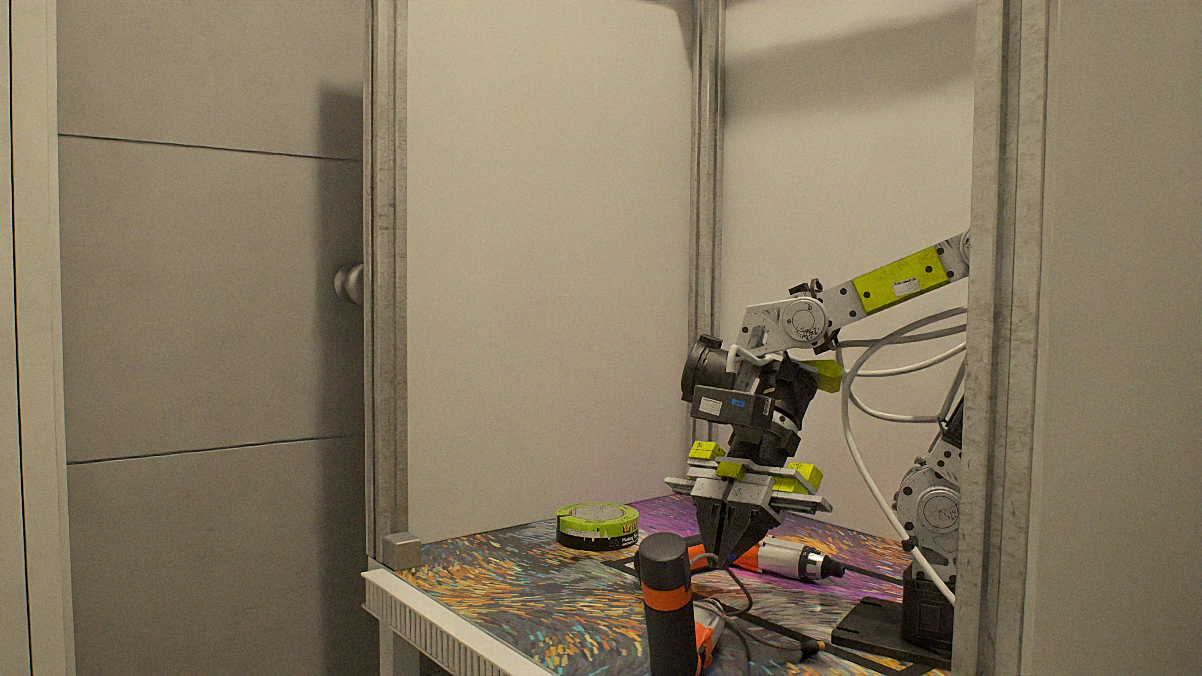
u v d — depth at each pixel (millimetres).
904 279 826
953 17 1117
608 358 1364
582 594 998
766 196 1375
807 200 1313
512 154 1232
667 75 1408
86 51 1027
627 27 1350
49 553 975
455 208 1180
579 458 1339
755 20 1380
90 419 1054
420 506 1172
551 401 1300
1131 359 512
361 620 1293
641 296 1400
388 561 1082
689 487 914
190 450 1132
